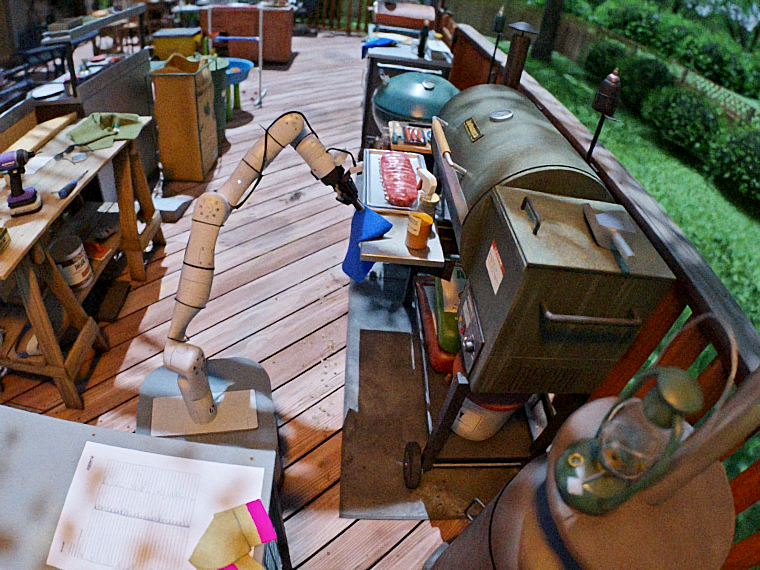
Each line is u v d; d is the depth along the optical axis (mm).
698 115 6384
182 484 804
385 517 1433
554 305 911
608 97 1344
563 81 9930
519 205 992
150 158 2867
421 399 1842
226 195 1160
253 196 2901
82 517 699
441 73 2980
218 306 2108
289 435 1642
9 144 1671
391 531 1399
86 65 2189
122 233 2011
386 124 2329
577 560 529
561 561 662
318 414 1732
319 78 5175
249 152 1122
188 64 2743
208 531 730
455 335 1594
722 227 5023
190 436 1270
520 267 876
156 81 2471
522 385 1102
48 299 1610
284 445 1606
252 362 1525
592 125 7362
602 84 1349
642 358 1298
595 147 1641
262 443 1294
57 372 1422
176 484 801
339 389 1838
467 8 12762
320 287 2301
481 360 1068
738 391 449
